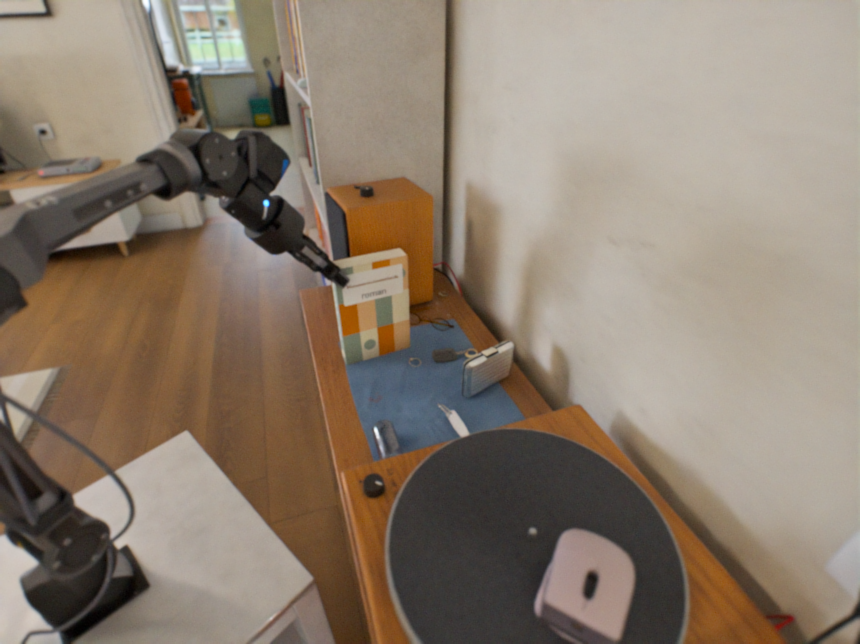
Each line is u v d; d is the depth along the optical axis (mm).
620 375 624
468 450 537
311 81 887
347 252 856
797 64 343
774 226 386
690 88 437
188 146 472
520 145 761
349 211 809
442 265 1280
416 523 458
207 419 1532
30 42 2245
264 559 560
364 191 853
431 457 529
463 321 944
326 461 1387
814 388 378
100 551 464
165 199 480
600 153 579
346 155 987
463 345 872
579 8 562
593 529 452
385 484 522
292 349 1867
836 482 373
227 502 627
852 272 336
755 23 367
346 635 984
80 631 483
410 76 944
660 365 548
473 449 539
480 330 916
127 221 2551
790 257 378
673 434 548
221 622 498
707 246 454
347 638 979
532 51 676
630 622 379
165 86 2621
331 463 1380
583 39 567
